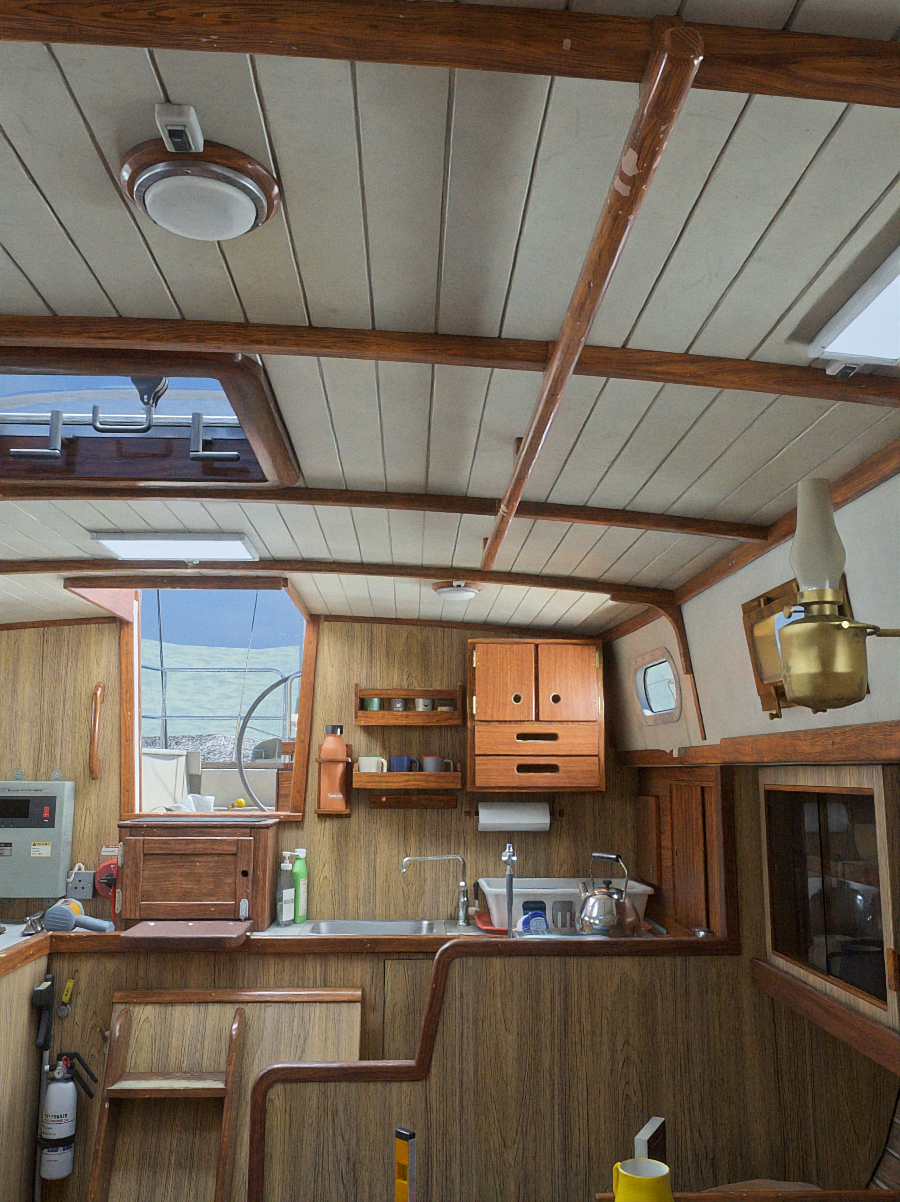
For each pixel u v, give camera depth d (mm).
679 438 1484
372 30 674
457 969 2246
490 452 1617
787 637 1384
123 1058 2679
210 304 1141
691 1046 2238
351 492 1875
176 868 3032
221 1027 2769
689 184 864
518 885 3279
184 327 1179
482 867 3311
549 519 1904
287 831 3307
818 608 1388
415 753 3363
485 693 3171
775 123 778
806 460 1519
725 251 966
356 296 1105
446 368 1291
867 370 1193
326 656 3404
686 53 637
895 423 1341
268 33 679
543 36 676
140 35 685
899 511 1435
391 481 1809
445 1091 2204
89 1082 2826
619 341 1179
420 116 797
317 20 671
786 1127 2218
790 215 898
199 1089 2562
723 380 1201
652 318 1116
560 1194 2178
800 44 681
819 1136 2217
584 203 904
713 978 2263
